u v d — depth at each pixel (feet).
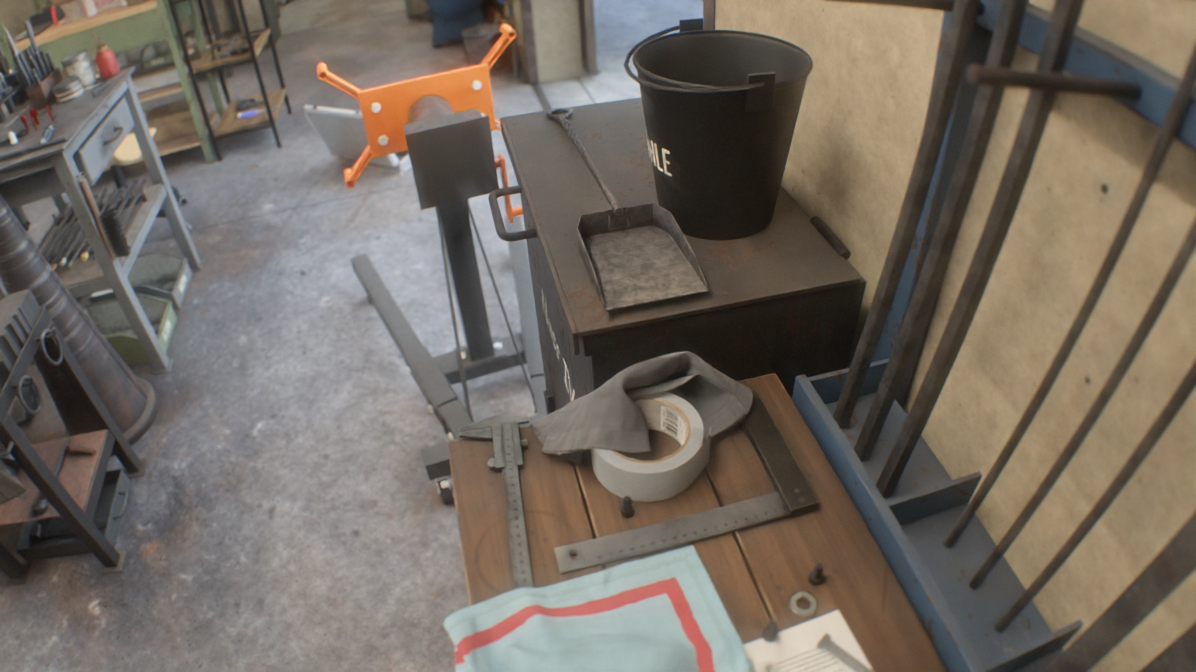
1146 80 1.254
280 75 12.133
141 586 5.199
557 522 2.219
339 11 18.385
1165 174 1.379
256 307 8.046
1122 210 1.540
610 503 2.263
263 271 8.615
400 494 5.909
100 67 6.790
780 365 2.753
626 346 2.503
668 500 2.259
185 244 8.501
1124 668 1.678
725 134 2.414
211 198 10.300
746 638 1.879
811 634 1.864
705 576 2.030
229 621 4.985
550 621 1.889
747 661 1.790
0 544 4.991
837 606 1.927
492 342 6.345
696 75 2.845
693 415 2.330
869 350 2.281
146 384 6.939
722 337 2.583
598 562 2.089
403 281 8.238
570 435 2.354
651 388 2.414
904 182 2.511
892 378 2.140
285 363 7.259
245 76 14.806
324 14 18.331
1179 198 1.353
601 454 2.229
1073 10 1.256
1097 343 1.714
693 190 2.629
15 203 5.919
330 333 7.593
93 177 6.093
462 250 5.661
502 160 4.856
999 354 2.159
